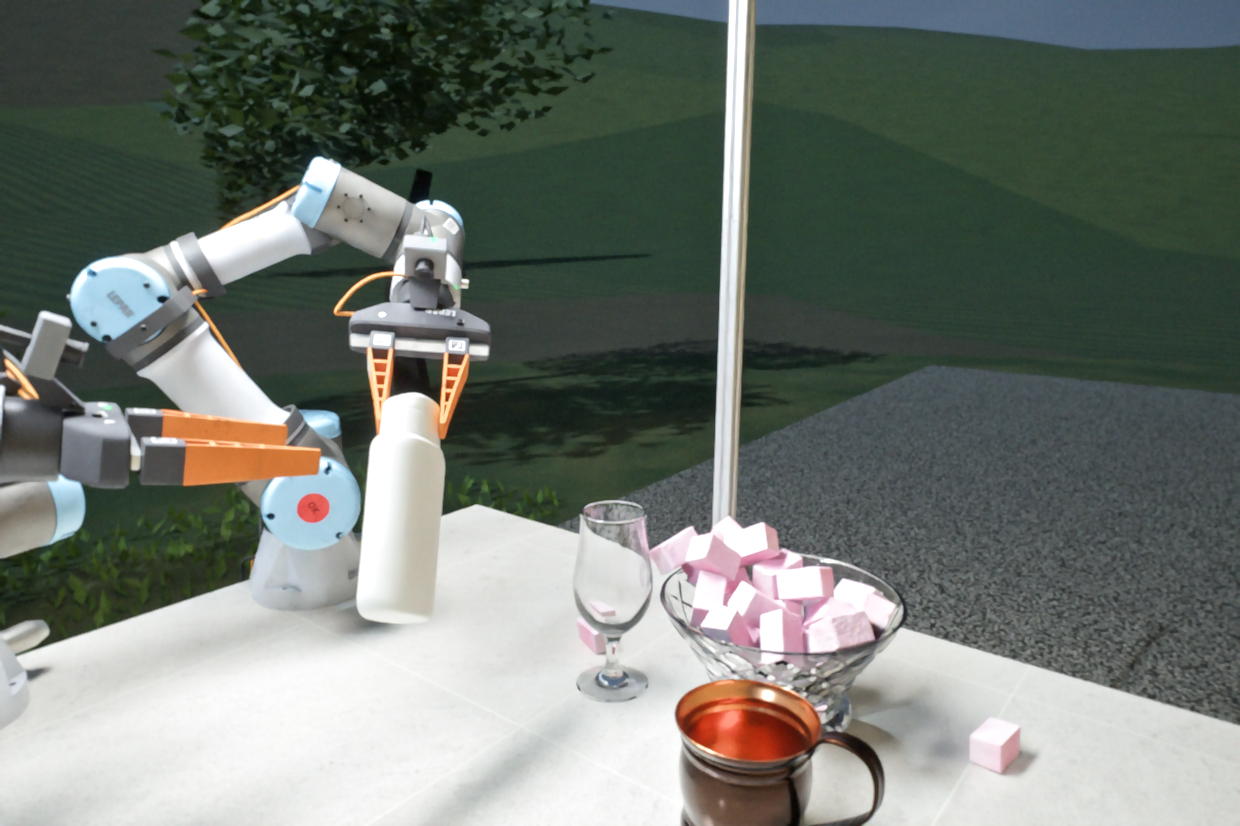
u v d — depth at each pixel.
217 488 4.423
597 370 9.242
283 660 0.836
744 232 0.912
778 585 0.731
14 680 0.752
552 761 0.681
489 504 4.111
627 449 5.238
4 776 0.657
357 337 0.724
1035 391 7.103
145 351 0.751
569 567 1.072
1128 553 3.523
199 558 3.316
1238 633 2.825
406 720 0.736
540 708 0.756
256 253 0.865
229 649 0.857
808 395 7.290
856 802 0.636
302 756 0.685
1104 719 0.747
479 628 0.906
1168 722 0.744
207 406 0.784
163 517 3.938
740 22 0.861
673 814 0.621
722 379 0.944
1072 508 4.092
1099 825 0.613
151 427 0.596
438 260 0.728
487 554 1.112
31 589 3.109
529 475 4.627
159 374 0.767
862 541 3.631
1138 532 3.771
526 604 0.965
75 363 0.521
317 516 0.821
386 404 0.649
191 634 0.887
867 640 0.660
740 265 0.920
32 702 0.759
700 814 0.565
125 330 0.730
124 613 2.923
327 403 7.011
